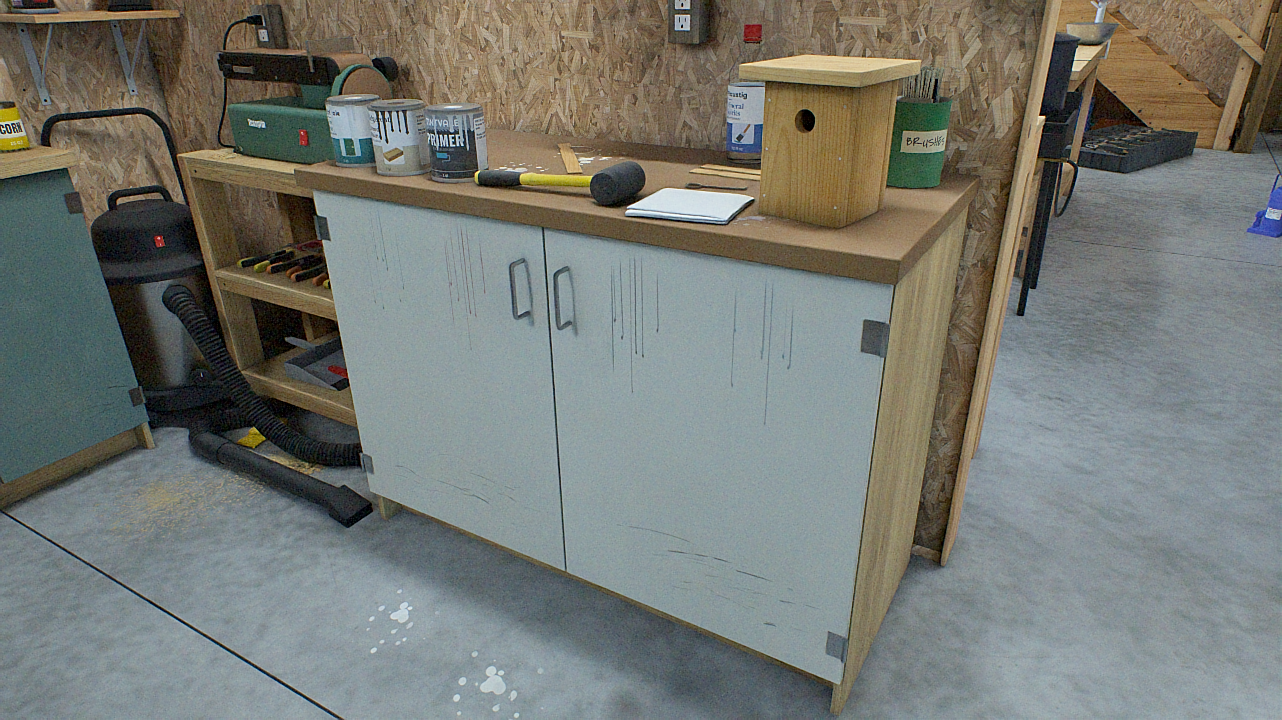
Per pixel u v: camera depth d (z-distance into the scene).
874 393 1.153
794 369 1.207
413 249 1.546
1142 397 2.523
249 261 2.303
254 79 2.059
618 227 1.246
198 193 2.202
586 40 1.794
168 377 2.382
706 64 1.669
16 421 2.004
